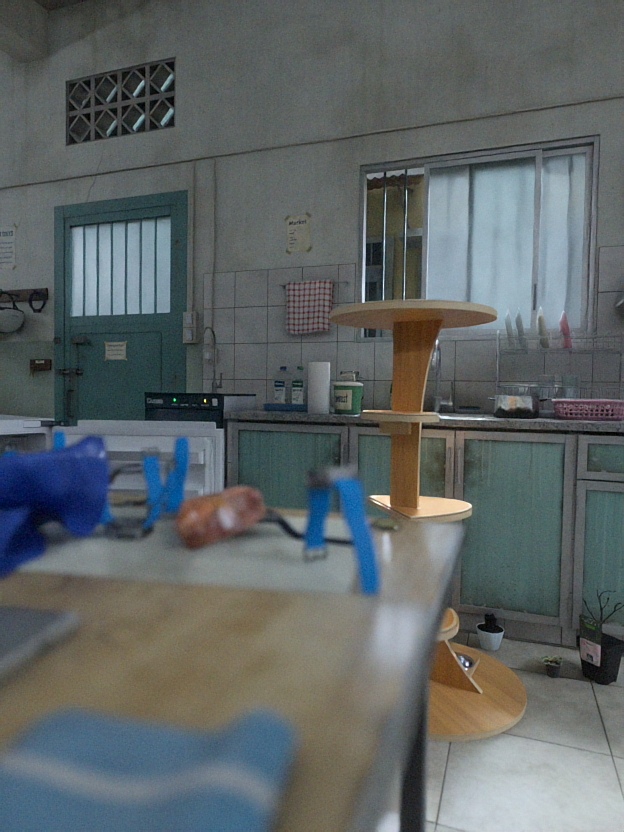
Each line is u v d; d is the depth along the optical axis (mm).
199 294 3190
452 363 2711
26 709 314
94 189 3419
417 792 745
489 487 2125
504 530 2111
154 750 268
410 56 2743
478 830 1193
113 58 3342
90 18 3390
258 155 3037
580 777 1364
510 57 2587
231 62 3076
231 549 638
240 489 726
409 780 748
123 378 3394
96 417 3473
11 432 1839
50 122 3519
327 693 336
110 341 3418
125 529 665
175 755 264
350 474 547
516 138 2589
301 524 764
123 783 247
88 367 3482
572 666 1926
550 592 2062
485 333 2687
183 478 753
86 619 438
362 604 478
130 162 3323
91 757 262
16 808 230
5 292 3550
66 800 237
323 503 592
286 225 2994
